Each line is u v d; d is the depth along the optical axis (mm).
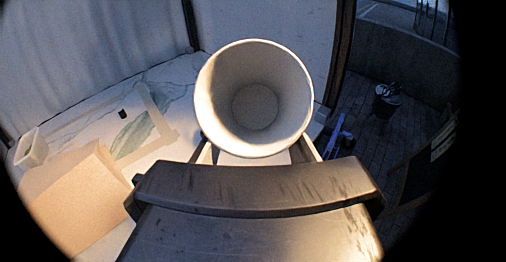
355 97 1550
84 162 207
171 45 951
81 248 147
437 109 953
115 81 801
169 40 932
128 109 604
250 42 116
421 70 1105
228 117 169
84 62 658
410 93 1307
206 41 932
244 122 185
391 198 595
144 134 485
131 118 556
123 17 726
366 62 1761
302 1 424
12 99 390
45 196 131
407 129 987
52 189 147
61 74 592
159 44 910
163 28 883
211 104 137
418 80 1170
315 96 515
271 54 123
